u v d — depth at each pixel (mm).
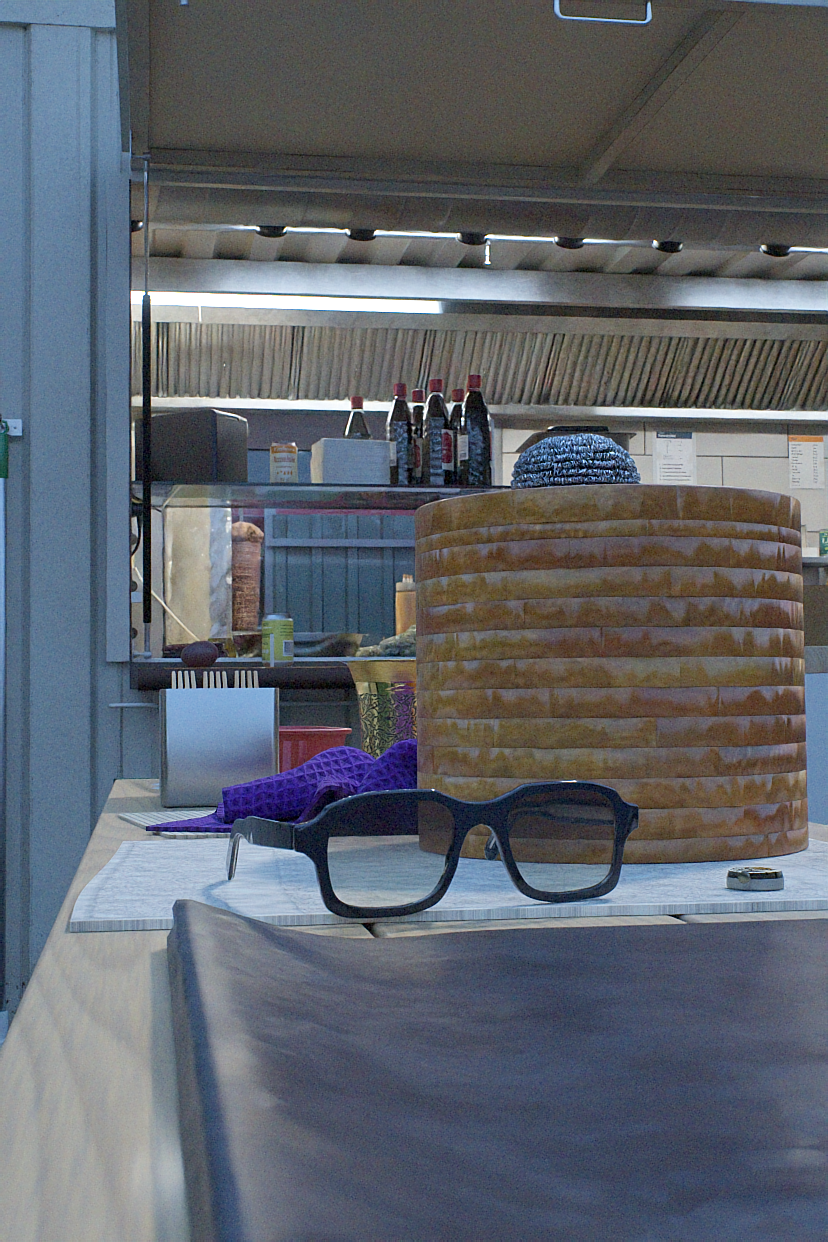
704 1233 257
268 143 3453
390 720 1337
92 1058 391
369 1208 240
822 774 2216
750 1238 253
